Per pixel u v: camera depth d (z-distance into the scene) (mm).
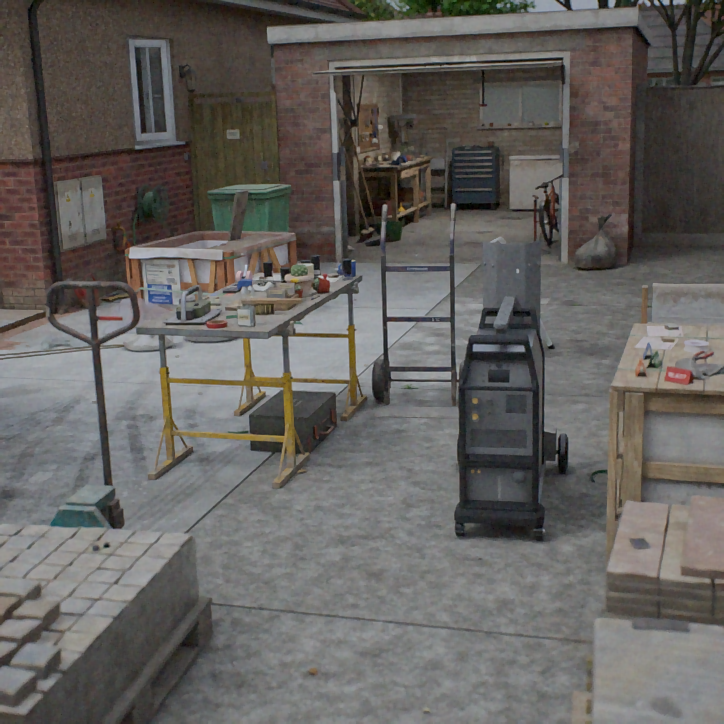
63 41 9833
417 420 6259
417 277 11145
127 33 10967
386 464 5530
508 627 3806
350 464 5549
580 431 5956
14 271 9772
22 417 6595
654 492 4090
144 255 8933
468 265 11806
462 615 3905
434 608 3965
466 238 13977
